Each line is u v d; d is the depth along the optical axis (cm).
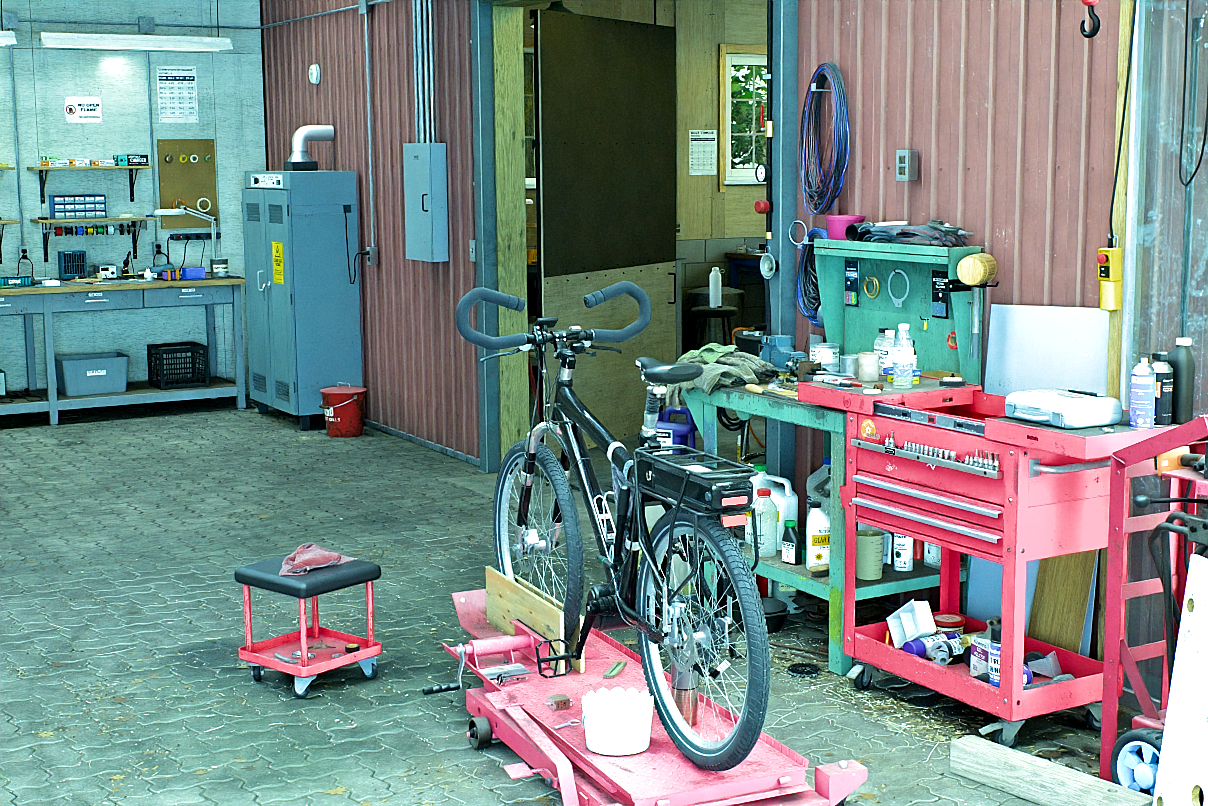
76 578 681.6
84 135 1128.8
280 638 555.7
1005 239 551.6
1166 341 496.1
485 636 532.9
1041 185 535.4
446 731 496.4
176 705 522.1
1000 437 462.2
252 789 452.9
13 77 1098.8
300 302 1032.3
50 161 1101.3
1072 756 471.5
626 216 968.3
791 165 646.7
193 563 705.4
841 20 617.0
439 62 927.7
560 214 904.9
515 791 449.0
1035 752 475.6
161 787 454.0
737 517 395.2
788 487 596.1
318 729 499.7
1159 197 491.9
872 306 606.3
